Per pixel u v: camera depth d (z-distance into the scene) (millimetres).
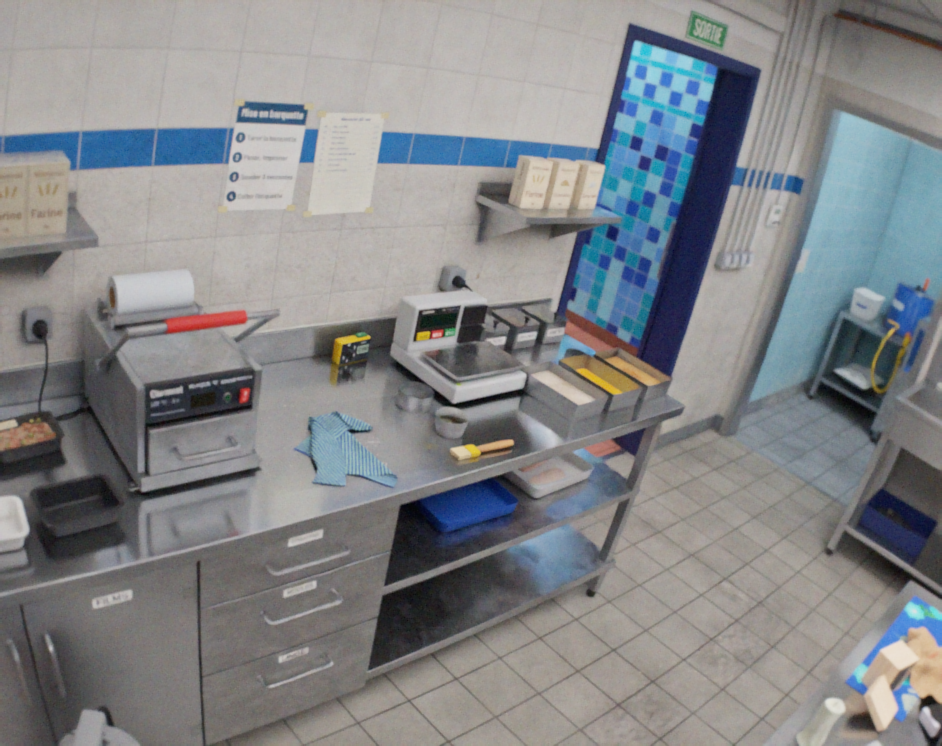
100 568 1391
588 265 5577
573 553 2973
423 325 2410
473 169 2506
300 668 1965
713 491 3988
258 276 2168
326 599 1903
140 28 1605
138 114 1712
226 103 1855
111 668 1526
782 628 3040
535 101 2538
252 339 2233
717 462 4289
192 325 1534
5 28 1380
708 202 3611
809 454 4623
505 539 2405
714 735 2439
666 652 2811
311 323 2369
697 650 2846
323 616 1927
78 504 1537
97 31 1537
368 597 2012
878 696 1386
